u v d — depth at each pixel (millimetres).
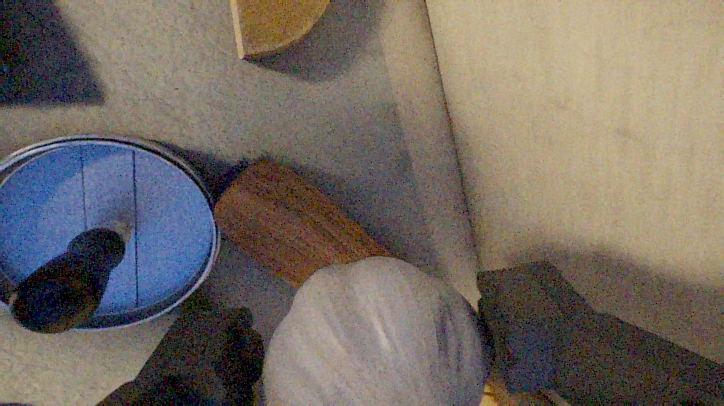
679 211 160
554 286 61
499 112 240
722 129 134
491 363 401
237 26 195
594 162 190
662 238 173
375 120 268
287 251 222
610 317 52
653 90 149
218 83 217
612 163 180
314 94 244
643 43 145
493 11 209
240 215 205
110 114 199
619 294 212
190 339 63
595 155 187
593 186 197
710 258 157
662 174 160
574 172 204
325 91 247
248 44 194
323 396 54
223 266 250
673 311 184
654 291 190
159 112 209
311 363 57
